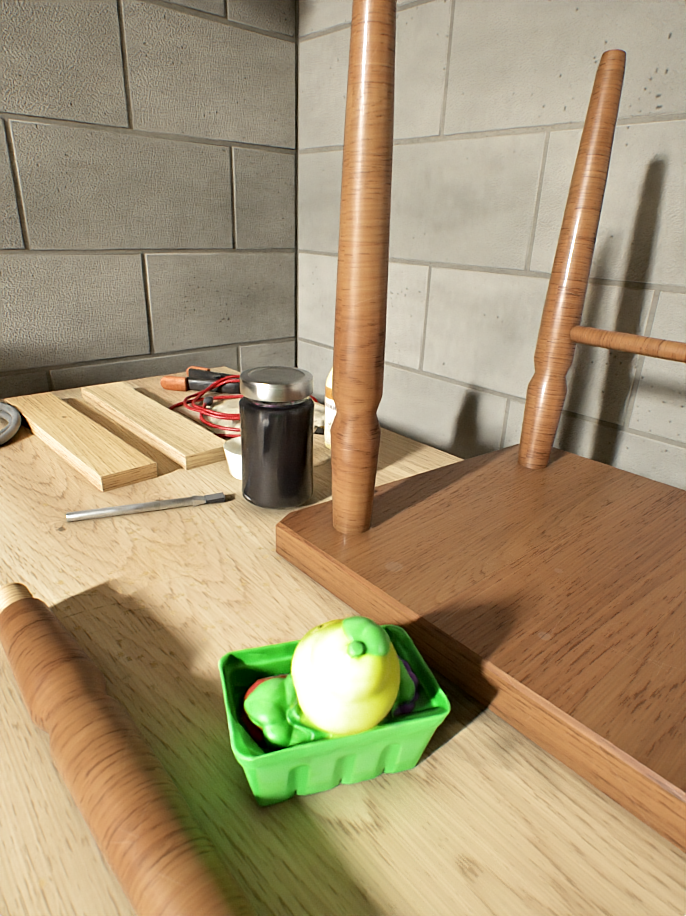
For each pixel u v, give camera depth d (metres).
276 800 0.297
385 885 0.265
